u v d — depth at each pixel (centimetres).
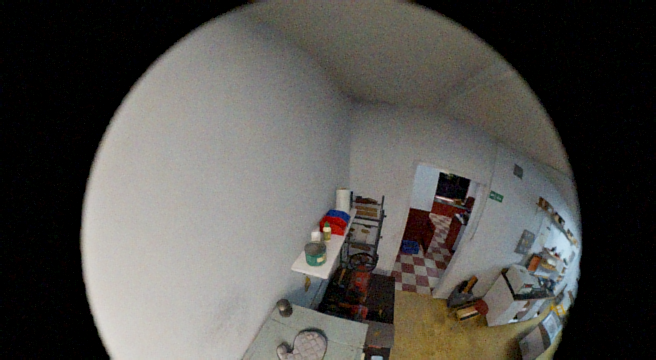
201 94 14.2
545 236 75.7
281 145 48.9
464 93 34.9
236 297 40.9
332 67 53.0
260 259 51.5
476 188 445.7
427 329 184.3
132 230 10.4
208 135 21.9
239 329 41.8
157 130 9.5
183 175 19.7
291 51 28.1
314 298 118.6
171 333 17.2
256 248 48.6
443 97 60.3
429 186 274.1
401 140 132.8
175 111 11.0
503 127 46.3
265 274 55.4
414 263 312.0
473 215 145.7
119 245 7.3
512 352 78.0
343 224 104.8
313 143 72.3
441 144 118.0
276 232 58.8
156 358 10.0
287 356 40.5
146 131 7.1
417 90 66.6
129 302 8.2
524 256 119.6
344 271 173.6
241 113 27.6
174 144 14.9
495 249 146.3
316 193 90.3
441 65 25.2
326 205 112.3
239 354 40.5
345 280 165.2
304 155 66.8
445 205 508.5
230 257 37.7
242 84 22.3
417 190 288.5
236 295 40.9
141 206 11.8
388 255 216.9
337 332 51.3
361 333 50.6
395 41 20.1
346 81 74.1
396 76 54.4
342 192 107.2
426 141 123.2
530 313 90.9
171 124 11.9
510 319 119.1
